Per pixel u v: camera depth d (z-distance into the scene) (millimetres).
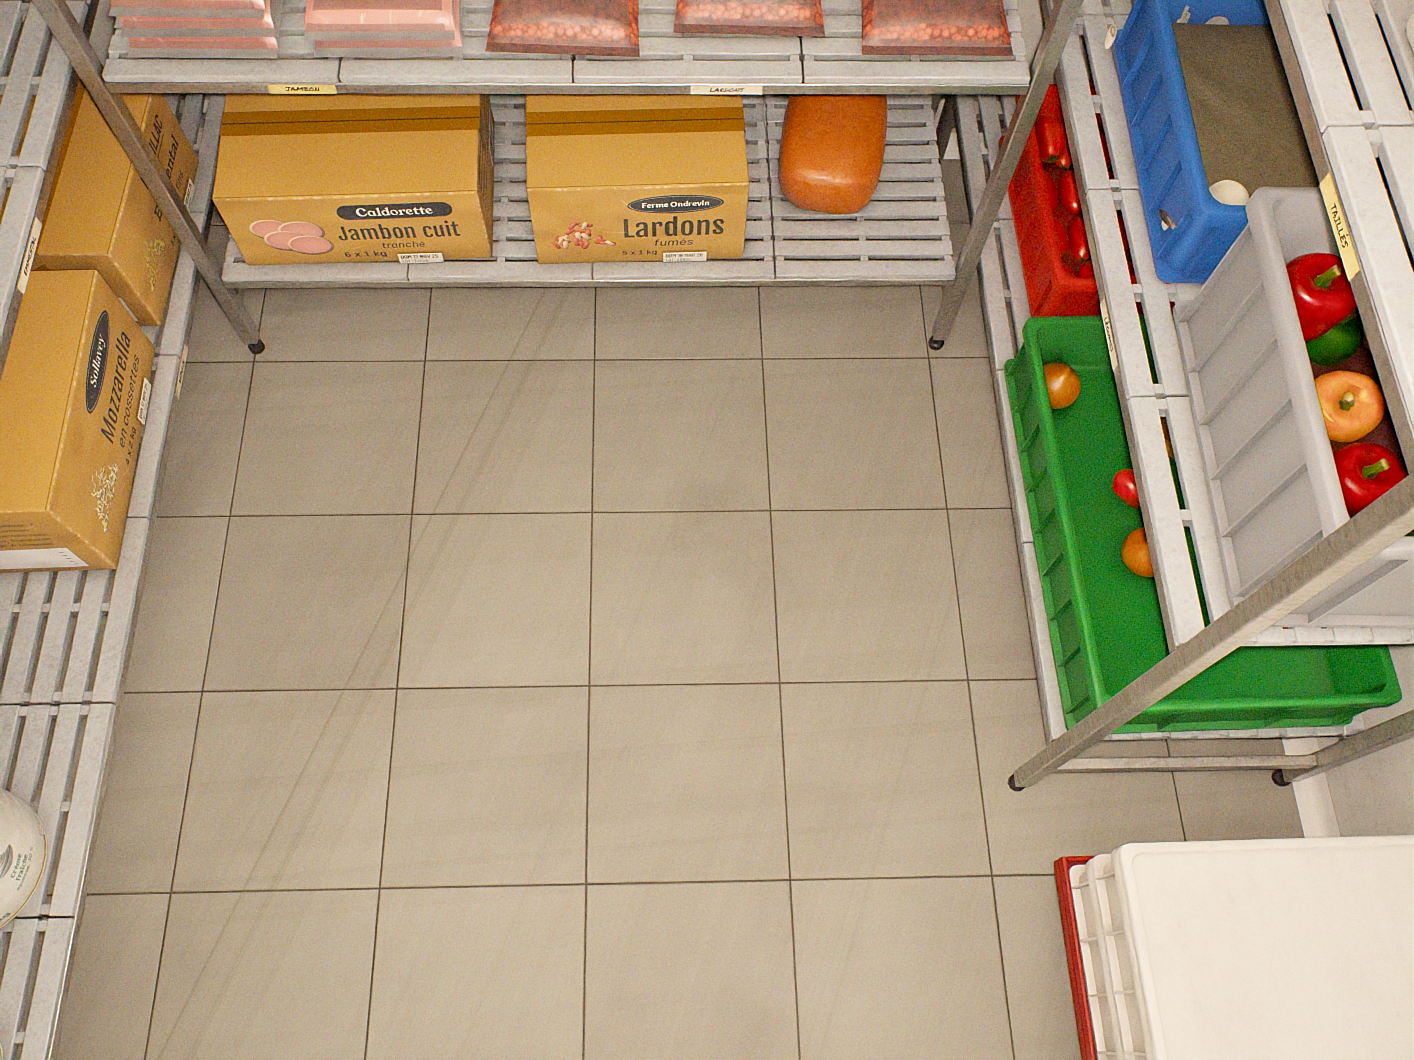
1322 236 1194
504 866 1678
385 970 1617
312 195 1692
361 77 1449
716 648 1822
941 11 1467
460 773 1732
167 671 1784
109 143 1697
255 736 1746
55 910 1431
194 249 1751
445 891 1662
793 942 1648
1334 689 1575
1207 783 1755
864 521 1919
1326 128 906
